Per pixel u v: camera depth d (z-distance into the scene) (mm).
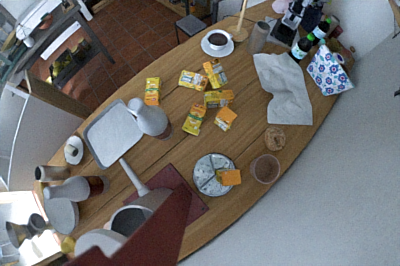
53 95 803
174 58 644
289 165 533
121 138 568
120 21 1729
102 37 1675
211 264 358
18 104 750
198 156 551
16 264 838
